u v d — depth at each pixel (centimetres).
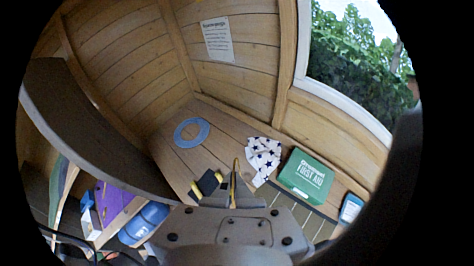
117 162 40.3
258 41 40.0
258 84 58.2
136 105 75.4
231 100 86.4
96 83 44.9
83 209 37.9
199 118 85.7
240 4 29.7
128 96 67.6
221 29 46.1
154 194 51.1
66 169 17.6
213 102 86.9
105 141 40.3
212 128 78.6
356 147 30.9
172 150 74.5
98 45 32.9
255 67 51.7
